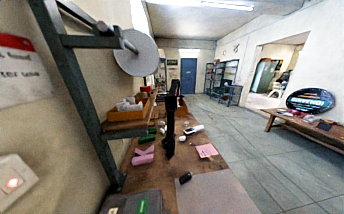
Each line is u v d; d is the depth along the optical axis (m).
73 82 0.276
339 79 1.508
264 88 5.799
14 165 0.168
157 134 0.862
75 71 0.276
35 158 0.220
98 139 0.358
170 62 4.822
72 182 0.301
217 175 0.518
